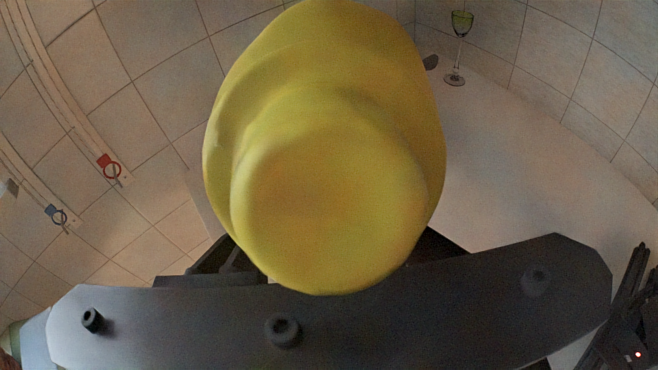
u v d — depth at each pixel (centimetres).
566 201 38.8
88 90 32.4
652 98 27.0
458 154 47.2
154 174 50.9
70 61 27.2
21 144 26.1
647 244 30.0
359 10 6.6
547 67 46.5
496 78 60.0
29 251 34.5
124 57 34.1
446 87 58.9
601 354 20.9
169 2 33.5
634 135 34.6
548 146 46.1
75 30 24.9
